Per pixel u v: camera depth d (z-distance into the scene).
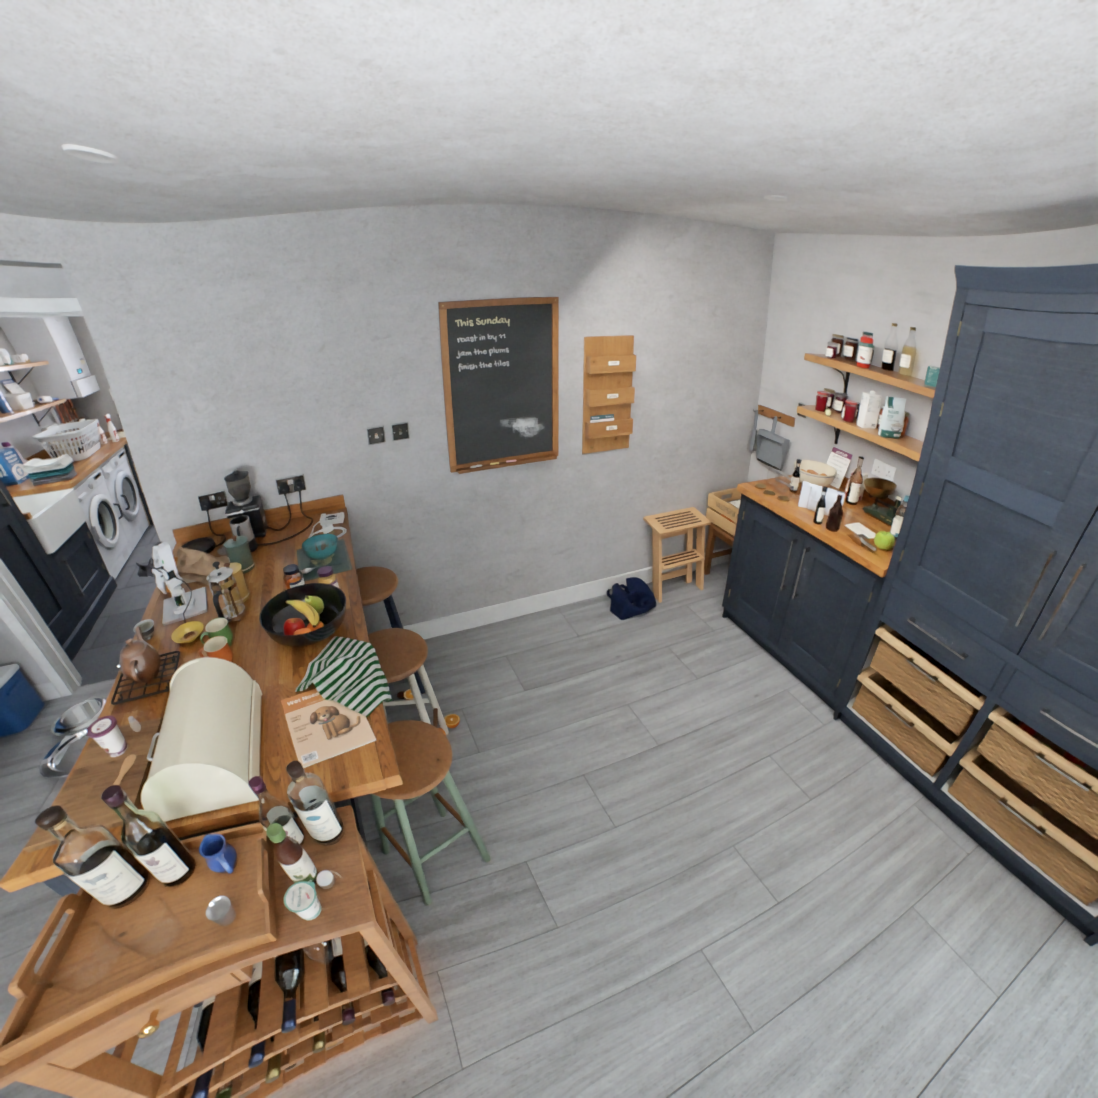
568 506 3.086
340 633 1.651
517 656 2.948
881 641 2.138
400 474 2.576
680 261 2.656
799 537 2.513
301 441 2.287
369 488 2.538
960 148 0.875
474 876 1.787
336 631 1.659
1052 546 1.364
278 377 2.111
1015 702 1.540
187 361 1.893
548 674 2.822
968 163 0.956
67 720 2.215
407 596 2.903
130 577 3.562
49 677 2.324
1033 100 0.690
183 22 0.528
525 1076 1.198
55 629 2.592
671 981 1.430
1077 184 1.075
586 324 2.620
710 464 3.400
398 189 1.615
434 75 0.672
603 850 1.903
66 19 0.540
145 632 1.522
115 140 0.860
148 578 3.554
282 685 1.420
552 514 3.065
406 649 1.994
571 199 2.060
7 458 2.911
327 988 1.062
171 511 2.129
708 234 2.640
